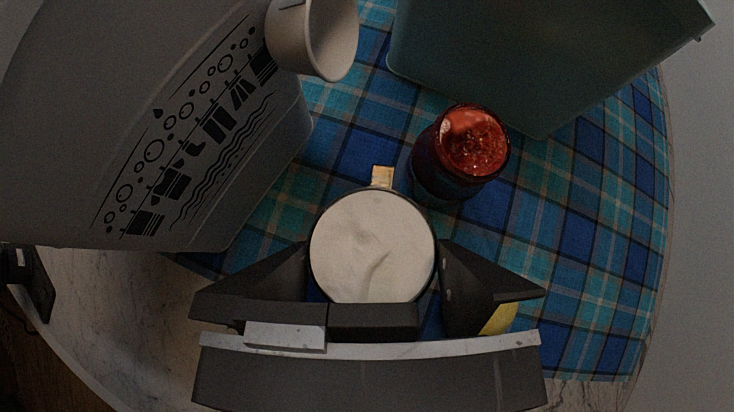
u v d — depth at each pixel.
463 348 0.074
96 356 0.239
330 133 0.292
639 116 0.325
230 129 0.162
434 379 0.068
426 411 0.062
